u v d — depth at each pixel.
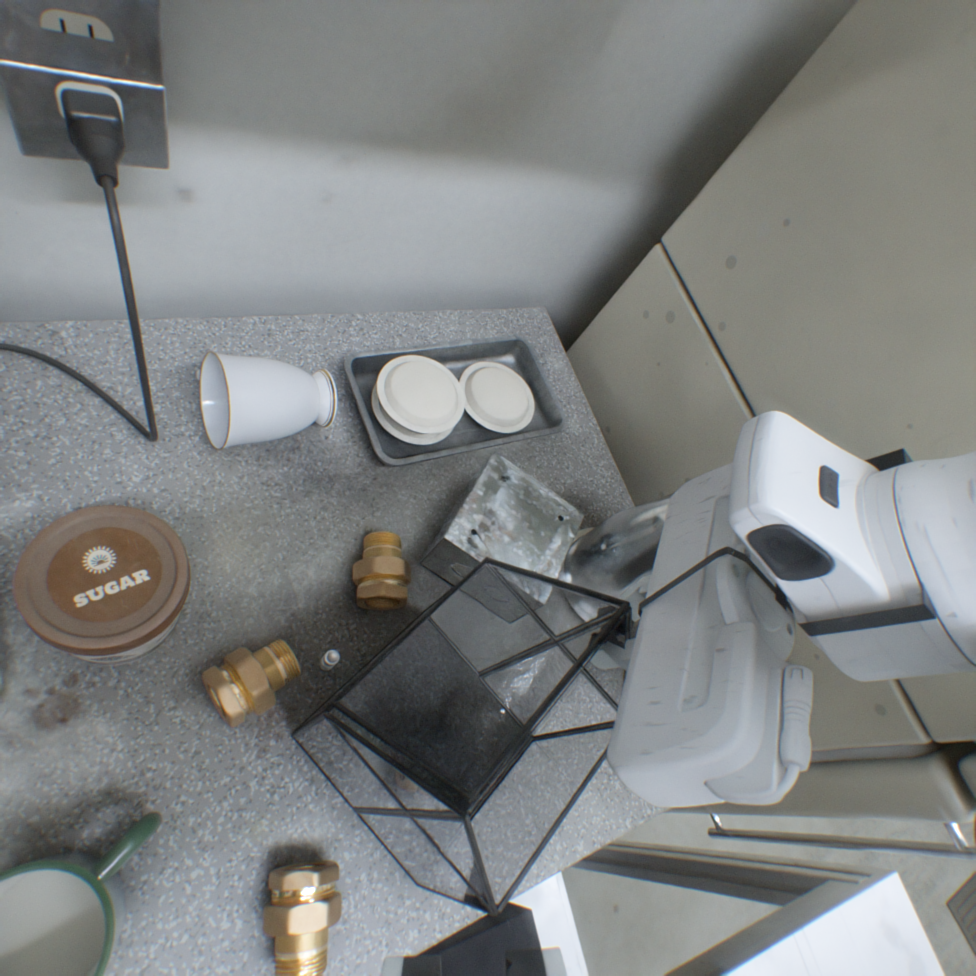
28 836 0.403
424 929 0.464
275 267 0.623
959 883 1.808
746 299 0.591
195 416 0.565
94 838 0.414
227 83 0.446
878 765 0.556
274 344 0.630
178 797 0.441
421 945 0.459
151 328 0.585
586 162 0.637
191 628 0.490
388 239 0.641
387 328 0.695
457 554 0.539
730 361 0.617
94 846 0.413
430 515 0.616
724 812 0.723
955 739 0.495
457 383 0.650
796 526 0.239
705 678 0.292
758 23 0.556
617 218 0.739
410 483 0.622
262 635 0.508
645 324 0.707
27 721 0.427
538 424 0.717
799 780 0.625
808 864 0.735
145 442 0.538
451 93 0.513
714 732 0.265
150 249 0.552
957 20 0.426
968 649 0.233
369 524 0.586
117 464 0.521
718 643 0.298
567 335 0.962
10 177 0.456
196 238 0.558
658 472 0.726
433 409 0.612
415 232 0.645
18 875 0.349
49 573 0.389
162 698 0.462
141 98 0.387
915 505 0.240
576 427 0.742
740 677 0.275
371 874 0.466
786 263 0.551
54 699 0.437
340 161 0.536
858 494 0.262
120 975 0.392
